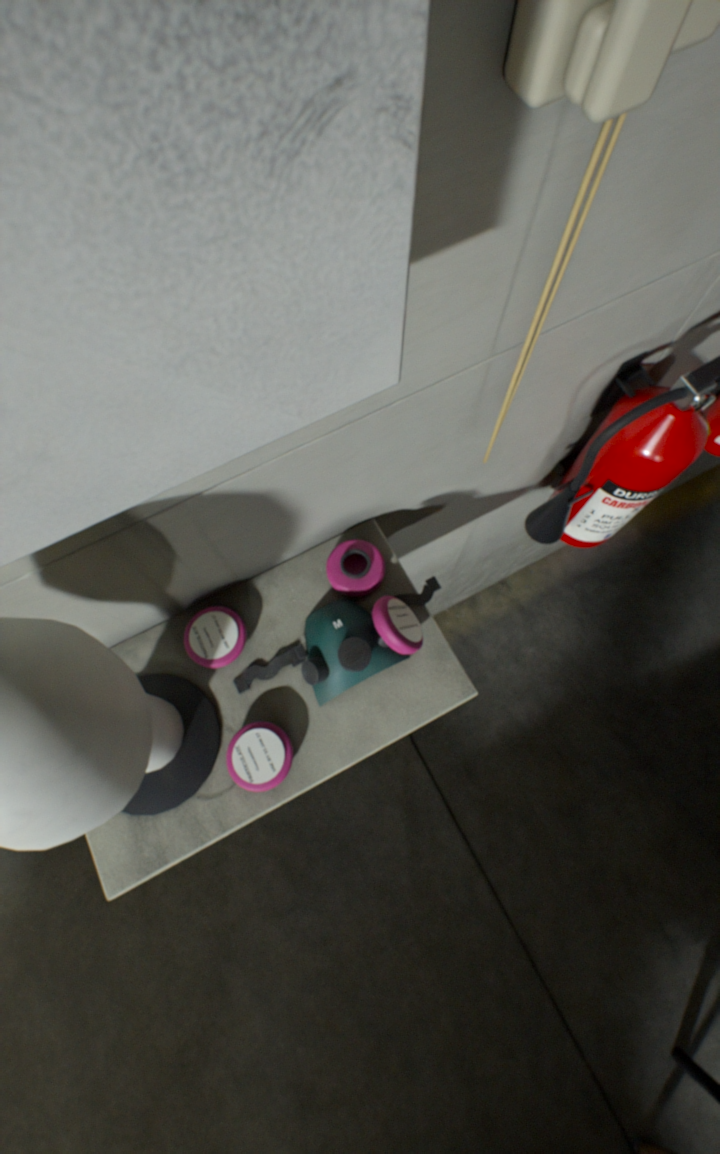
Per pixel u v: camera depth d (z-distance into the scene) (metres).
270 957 1.438
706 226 0.572
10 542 0.229
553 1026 1.374
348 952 1.437
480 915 1.457
